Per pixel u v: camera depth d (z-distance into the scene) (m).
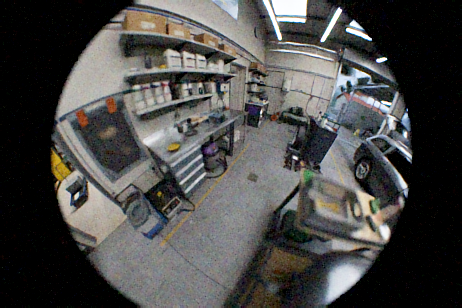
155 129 1.199
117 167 0.816
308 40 2.239
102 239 0.606
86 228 0.571
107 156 0.690
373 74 1.373
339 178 1.772
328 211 0.492
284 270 0.528
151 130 1.151
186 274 0.655
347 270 0.143
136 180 1.119
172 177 1.111
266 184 1.744
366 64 1.283
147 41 0.531
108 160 0.707
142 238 0.861
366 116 4.472
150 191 1.372
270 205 1.419
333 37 1.561
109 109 0.584
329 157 2.440
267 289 0.295
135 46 0.528
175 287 0.508
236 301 0.429
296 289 0.206
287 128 3.963
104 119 0.578
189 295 0.468
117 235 0.758
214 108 2.160
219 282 0.627
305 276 0.243
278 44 2.929
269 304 0.304
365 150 1.541
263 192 1.611
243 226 1.176
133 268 0.522
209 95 1.515
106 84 0.491
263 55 3.351
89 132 0.473
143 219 0.745
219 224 1.190
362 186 1.480
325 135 1.672
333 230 0.341
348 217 0.390
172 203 1.200
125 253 0.624
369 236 0.253
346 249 0.657
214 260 0.826
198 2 0.630
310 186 0.555
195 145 1.145
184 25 0.774
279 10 1.412
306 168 1.872
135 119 0.913
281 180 1.813
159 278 0.542
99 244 0.528
